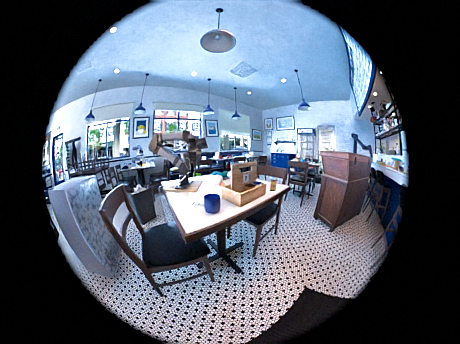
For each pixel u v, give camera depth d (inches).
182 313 9.66
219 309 12.90
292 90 107.67
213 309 12.80
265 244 39.18
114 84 53.81
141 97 86.47
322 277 14.41
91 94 39.01
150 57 44.96
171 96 107.86
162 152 25.40
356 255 11.91
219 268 28.82
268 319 7.37
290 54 47.06
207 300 15.89
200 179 35.99
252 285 21.01
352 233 24.51
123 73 46.98
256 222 30.81
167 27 20.73
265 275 24.10
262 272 25.60
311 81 74.51
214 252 36.58
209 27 29.29
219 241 31.50
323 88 77.09
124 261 20.72
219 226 13.61
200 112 133.26
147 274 12.55
